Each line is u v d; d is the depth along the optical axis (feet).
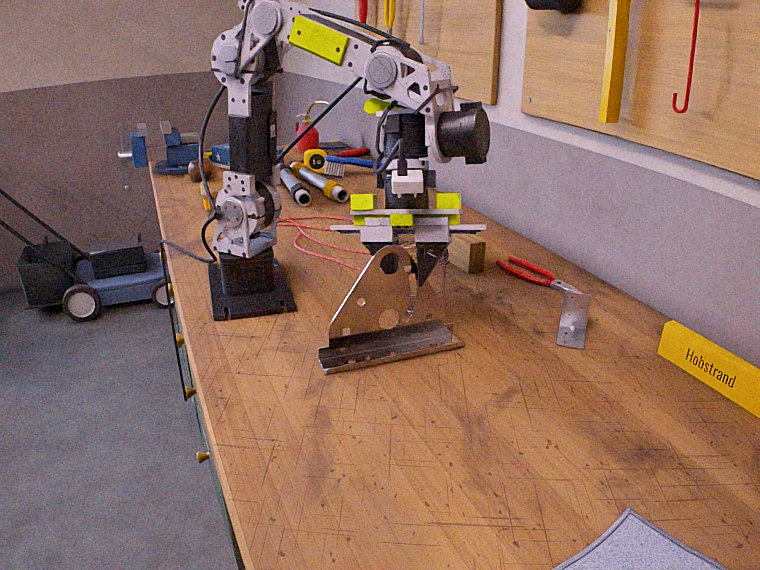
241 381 2.335
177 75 9.556
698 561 1.458
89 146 9.404
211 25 9.445
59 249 9.309
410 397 2.259
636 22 2.678
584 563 1.494
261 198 2.799
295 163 5.482
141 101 9.480
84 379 7.263
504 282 3.286
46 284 8.560
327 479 1.831
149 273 9.304
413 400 2.240
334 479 1.832
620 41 2.668
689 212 2.686
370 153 6.396
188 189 5.065
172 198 4.800
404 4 4.948
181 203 4.660
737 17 2.134
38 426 6.293
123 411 6.685
